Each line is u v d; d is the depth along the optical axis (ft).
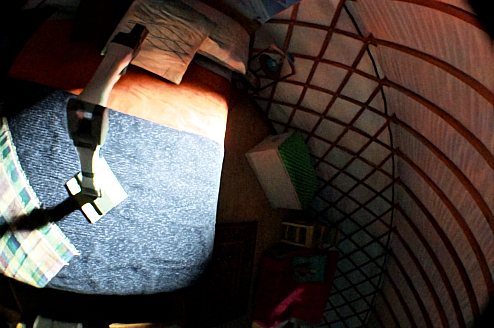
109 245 1.656
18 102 0.648
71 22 0.961
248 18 2.969
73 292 1.075
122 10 1.204
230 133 5.855
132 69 1.981
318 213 8.363
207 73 2.973
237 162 5.981
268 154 5.551
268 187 6.570
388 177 5.110
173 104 2.528
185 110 2.664
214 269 4.939
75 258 1.256
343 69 3.765
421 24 0.771
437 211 2.304
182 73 2.422
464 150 1.090
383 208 5.694
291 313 5.960
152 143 2.231
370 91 3.792
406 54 1.696
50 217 1.099
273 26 3.408
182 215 2.472
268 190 6.639
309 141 6.777
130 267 1.794
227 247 5.381
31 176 0.938
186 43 2.024
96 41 1.451
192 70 2.752
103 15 1.083
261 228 6.588
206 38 2.348
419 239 3.215
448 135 1.493
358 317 5.503
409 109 2.710
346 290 6.981
